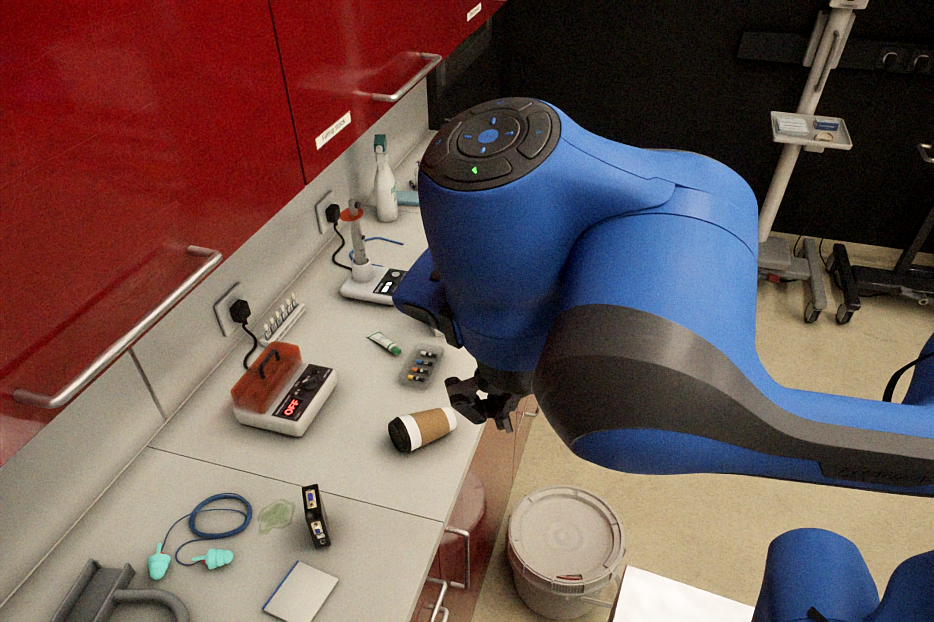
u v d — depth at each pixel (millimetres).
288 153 753
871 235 3026
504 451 1611
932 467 285
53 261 476
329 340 1324
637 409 260
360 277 1416
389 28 949
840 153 2822
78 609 878
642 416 260
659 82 2837
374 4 888
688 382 254
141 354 1055
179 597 898
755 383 274
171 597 873
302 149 781
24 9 417
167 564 920
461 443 1115
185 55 563
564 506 1761
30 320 467
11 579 896
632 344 262
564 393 278
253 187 699
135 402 1064
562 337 288
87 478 995
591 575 1584
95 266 514
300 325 1361
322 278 1494
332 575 925
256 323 1365
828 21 2253
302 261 1511
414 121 2023
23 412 476
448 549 1143
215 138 623
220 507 1012
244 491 1035
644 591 1026
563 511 1749
